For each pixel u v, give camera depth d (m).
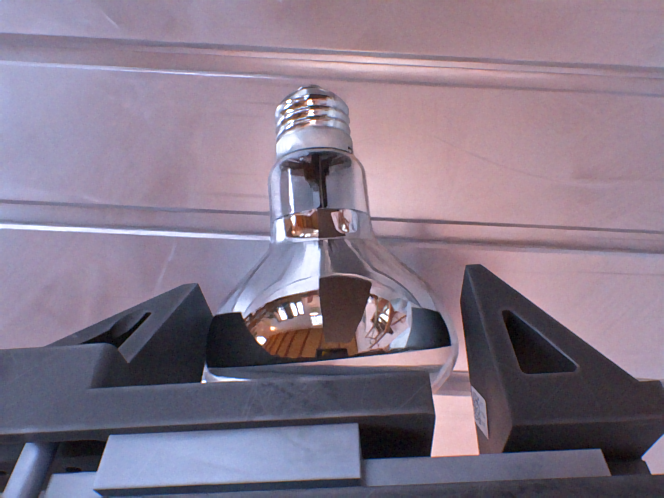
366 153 0.179
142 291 0.186
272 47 0.173
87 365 0.082
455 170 0.180
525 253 0.185
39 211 0.193
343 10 0.172
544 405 0.095
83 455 0.081
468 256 0.185
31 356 0.084
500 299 0.116
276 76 0.175
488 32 0.173
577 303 0.188
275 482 0.068
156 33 0.172
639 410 0.093
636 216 0.183
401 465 0.073
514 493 0.062
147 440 0.074
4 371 0.082
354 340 0.112
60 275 0.185
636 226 0.184
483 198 0.182
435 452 0.197
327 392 0.074
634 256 0.186
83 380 0.080
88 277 0.185
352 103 0.176
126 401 0.076
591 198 0.182
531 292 0.187
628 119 0.178
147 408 0.075
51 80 0.174
